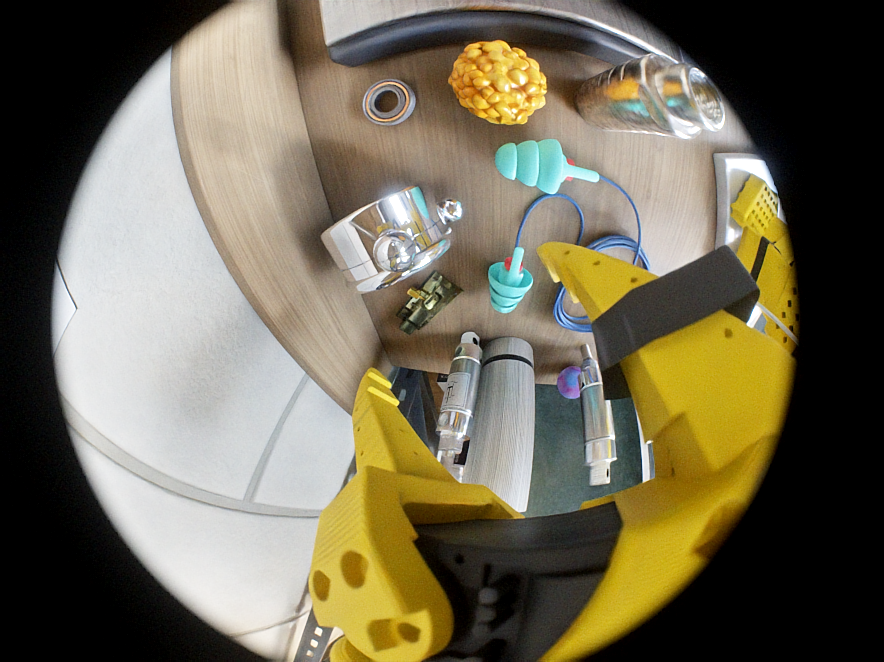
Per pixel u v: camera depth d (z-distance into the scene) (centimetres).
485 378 18.0
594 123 5.3
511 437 12.9
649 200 7.1
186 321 6.8
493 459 12.2
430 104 7.9
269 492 11.0
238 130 5.1
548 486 20.4
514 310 17.1
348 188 12.9
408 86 6.9
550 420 27.5
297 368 16.1
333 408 21.0
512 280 12.6
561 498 18.5
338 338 17.4
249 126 5.6
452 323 20.2
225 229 6.8
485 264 14.9
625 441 20.7
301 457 15.7
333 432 20.8
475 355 17.9
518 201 11.0
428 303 17.2
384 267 7.8
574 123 6.3
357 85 7.2
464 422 13.9
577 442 23.7
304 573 10.3
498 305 14.3
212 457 7.2
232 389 9.9
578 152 7.5
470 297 17.4
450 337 21.7
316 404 18.4
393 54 5.4
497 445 12.8
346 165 11.6
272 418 13.1
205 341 8.1
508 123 6.6
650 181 6.2
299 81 6.5
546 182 7.7
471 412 14.7
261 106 5.5
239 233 7.7
